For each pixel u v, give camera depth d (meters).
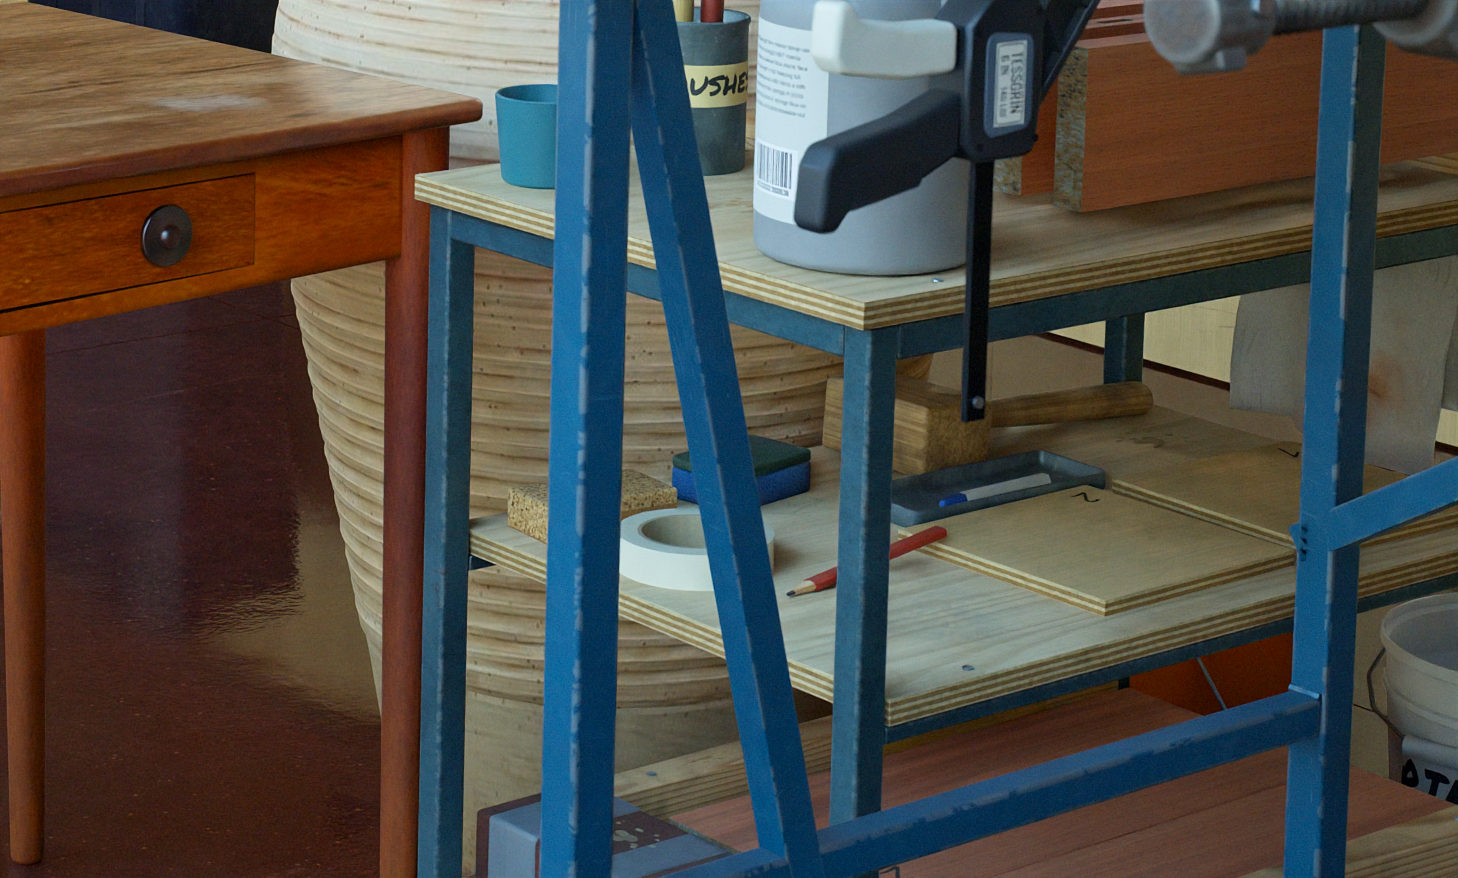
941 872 2.662
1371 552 2.685
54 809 3.326
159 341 5.013
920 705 2.360
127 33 2.983
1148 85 2.489
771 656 2.072
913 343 2.315
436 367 2.649
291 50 3.080
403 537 2.763
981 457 2.854
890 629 2.479
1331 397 2.368
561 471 1.974
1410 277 2.943
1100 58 2.455
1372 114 2.347
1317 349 2.374
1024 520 2.695
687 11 2.661
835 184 1.558
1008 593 2.563
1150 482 2.803
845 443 2.315
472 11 2.928
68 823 3.293
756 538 2.052
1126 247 2.453
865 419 2.300
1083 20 1.643
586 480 1.964
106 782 3.393
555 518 1.981
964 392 1.639
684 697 3.064
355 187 2.691
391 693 2.785
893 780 2.840
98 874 3.181
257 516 4.221
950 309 2.327
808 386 3.004
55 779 3.398
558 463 1.975
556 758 1.996
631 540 2.576
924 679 2.381
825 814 2.766
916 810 2.180
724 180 2.640
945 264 2.357
